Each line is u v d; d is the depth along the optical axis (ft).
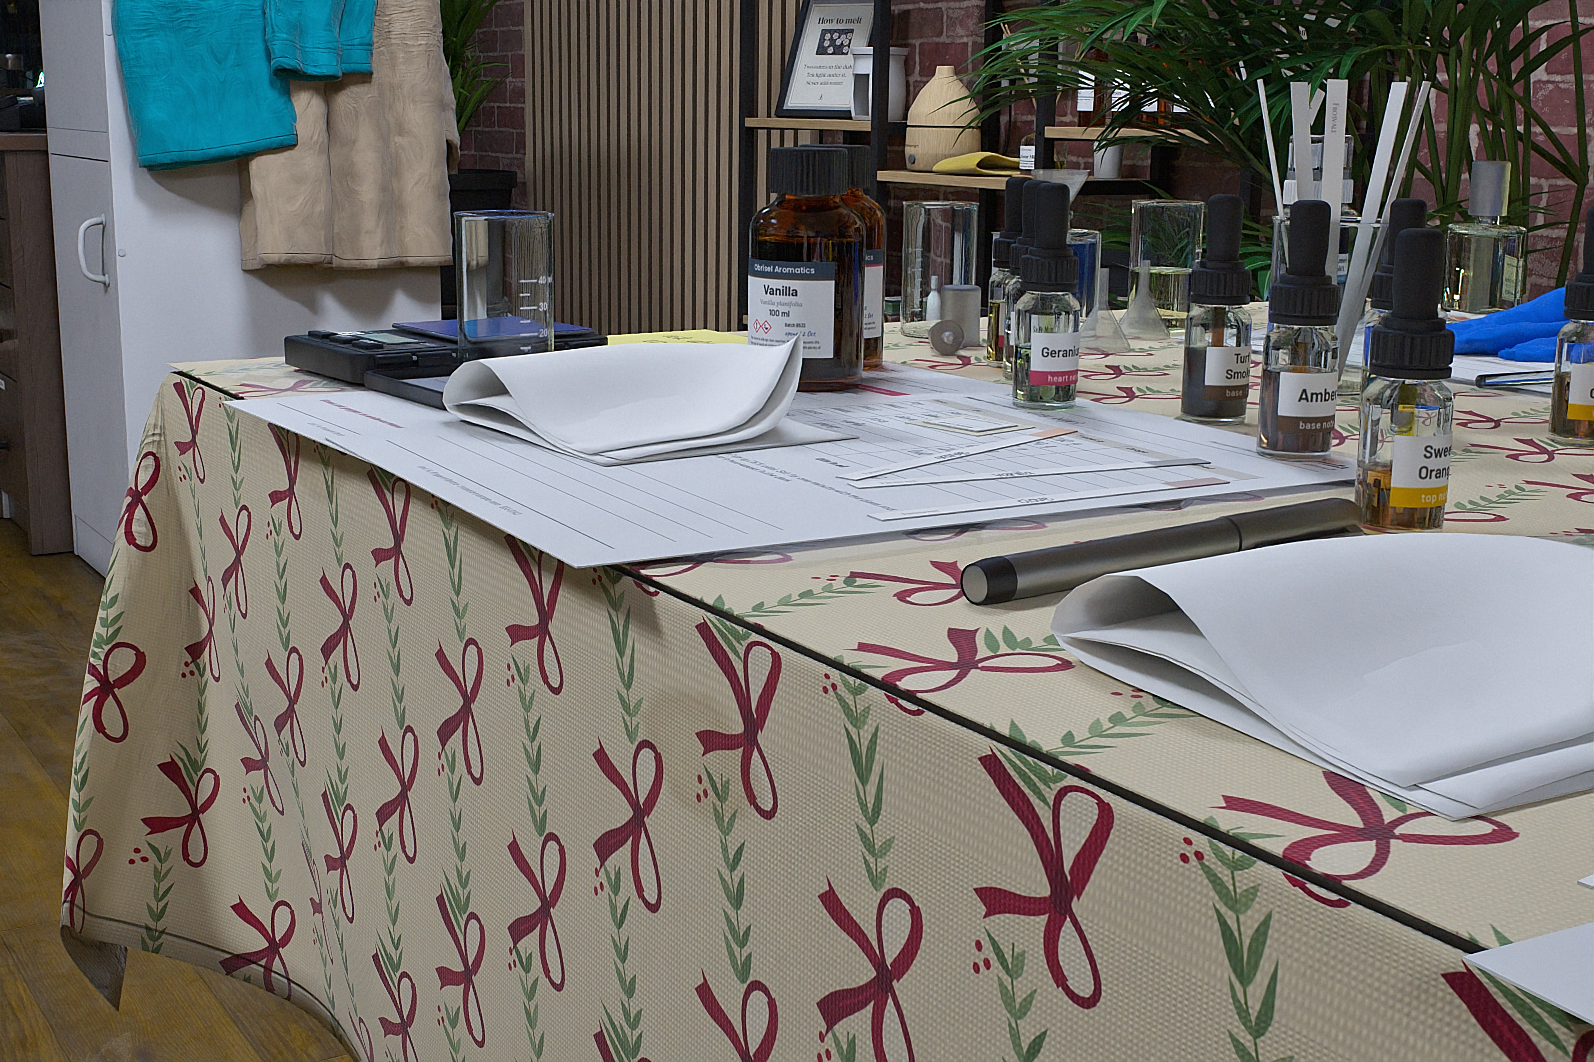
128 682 2.823
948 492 1.951
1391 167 8.237
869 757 1.380
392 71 11.028
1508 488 2.063
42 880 7.144
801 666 1.446
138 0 10.182
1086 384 2.784
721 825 1.577
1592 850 1.052
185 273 10.699
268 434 2.508
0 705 9.165
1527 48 6.587
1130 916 1.158
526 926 1.929
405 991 2.229
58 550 12.152
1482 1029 0.945
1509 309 3.321
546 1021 1.910
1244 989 1.083
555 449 2.137
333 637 2.361
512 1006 1.977
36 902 6.950
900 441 2.237
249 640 2.604
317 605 2.395
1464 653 1.316
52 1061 5.815
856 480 2.001
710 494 1.921
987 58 10.311
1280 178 6.597
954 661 1.390
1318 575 1.346
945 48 10.736
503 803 1.950
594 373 2.288
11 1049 5.884
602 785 1.756
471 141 16.285
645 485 1.959
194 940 2.814
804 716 1.449
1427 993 0.972
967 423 2.349
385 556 2.174
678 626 1.603
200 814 2.833
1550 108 7.560
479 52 15.969
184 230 10.653
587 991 1.825
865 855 1.398
